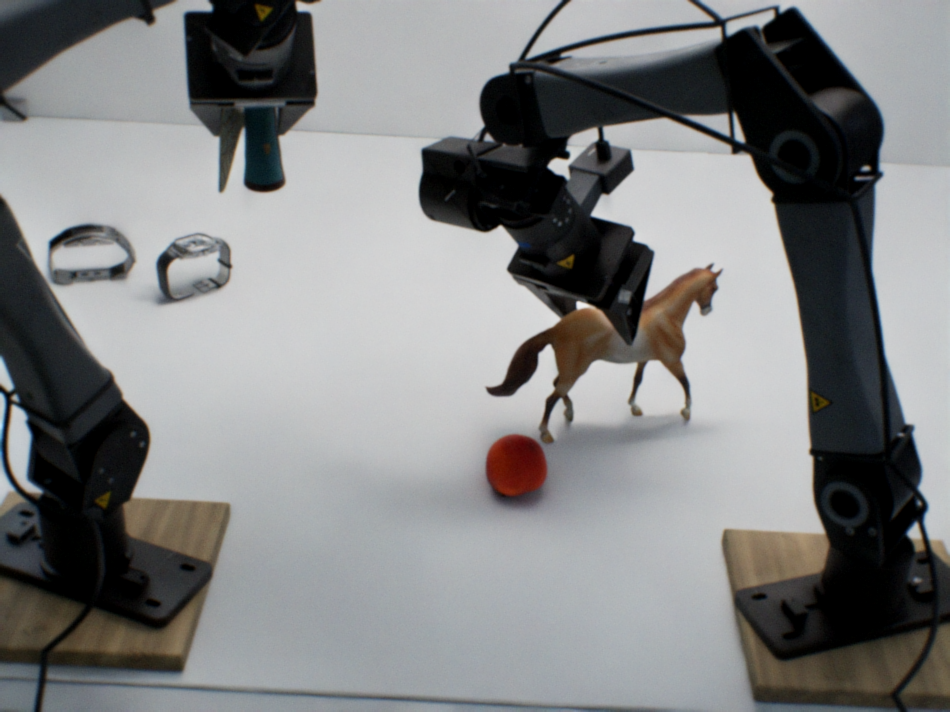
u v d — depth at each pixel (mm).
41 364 930
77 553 1031
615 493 1228
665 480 1250
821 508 1020
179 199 1730
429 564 1128
